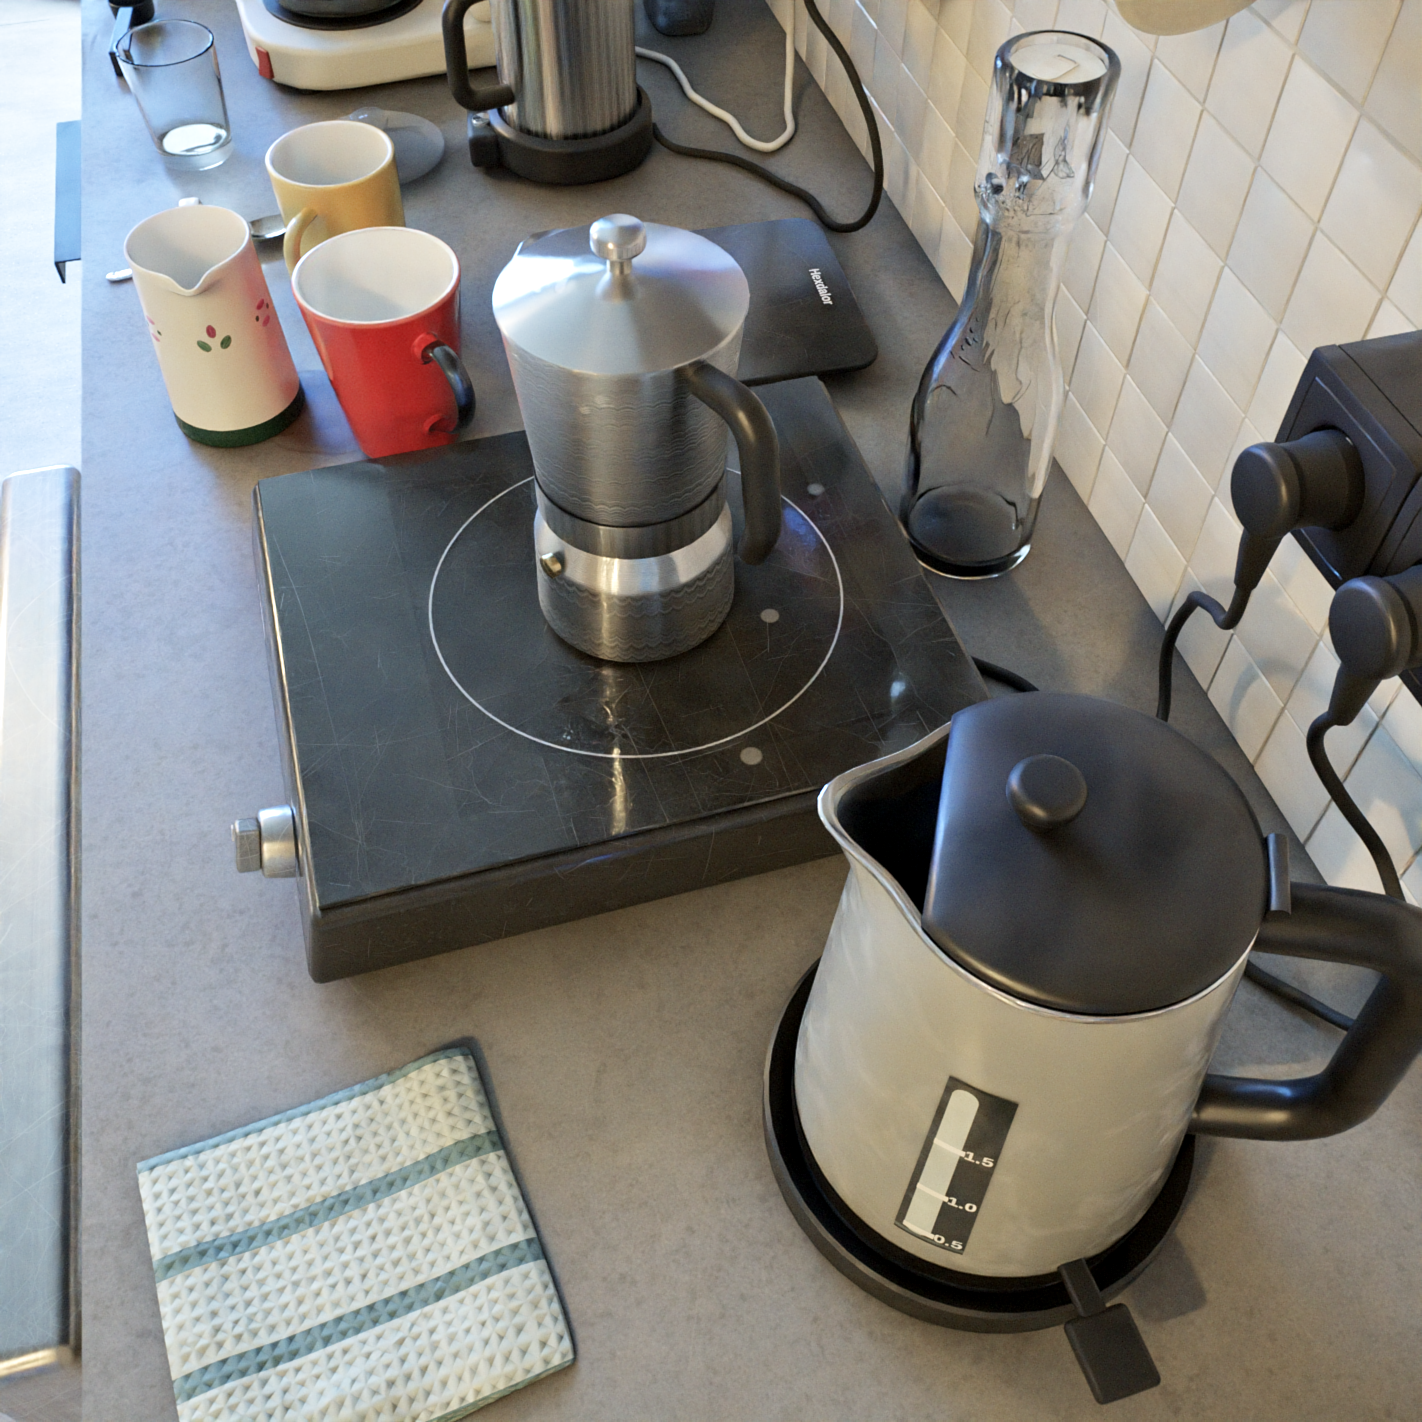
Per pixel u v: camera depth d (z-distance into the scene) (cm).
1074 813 41.8
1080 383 81.8
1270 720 69.8
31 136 279.5
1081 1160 46.9
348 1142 59.4
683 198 104.9
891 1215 52.9
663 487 59.9
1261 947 44.3
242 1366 53.7
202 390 84.3
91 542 82.5
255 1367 53.8
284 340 86.7
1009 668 76.6
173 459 87.0
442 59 113.9
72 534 89.6
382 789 63.6
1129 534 80.0
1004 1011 41.7
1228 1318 55.8
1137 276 73.6
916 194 99.8
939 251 97.8
